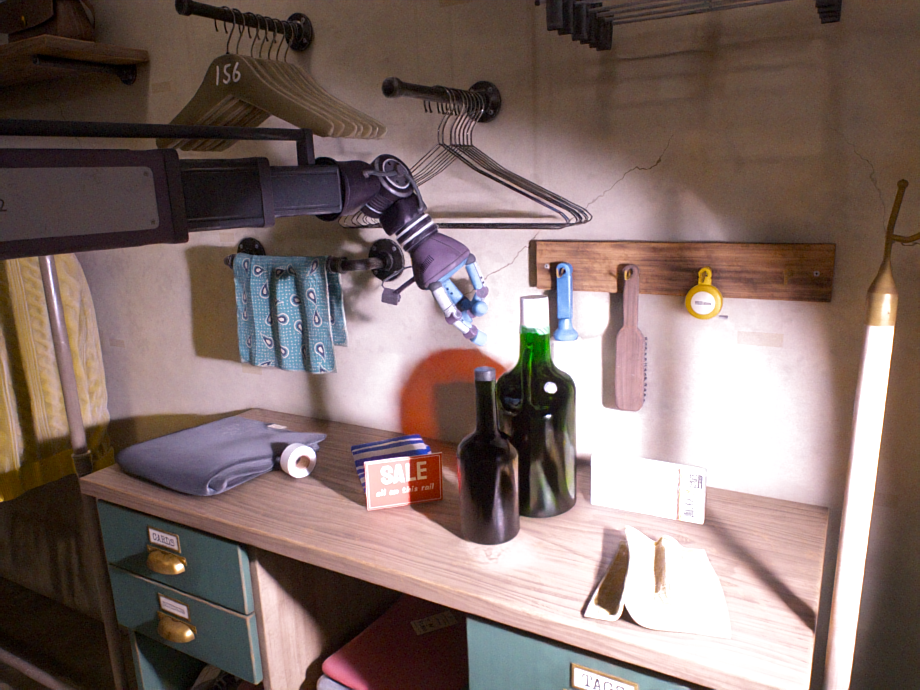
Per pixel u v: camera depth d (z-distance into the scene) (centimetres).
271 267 135.1
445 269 96.3
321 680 116.2
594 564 90.3
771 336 101.9
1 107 185.1
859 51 89.1
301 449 120.2
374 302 137.1
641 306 110.6
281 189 82.3
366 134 118.4
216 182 74.9
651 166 105.1
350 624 132.4
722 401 107.6
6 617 223.3
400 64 122.6
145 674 135.6
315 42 130.5
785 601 81.0
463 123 109.5
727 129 98.8
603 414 118.0
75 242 64.0
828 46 90.7
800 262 96.0
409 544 97.1
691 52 98.9
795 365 101.2
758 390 104.5
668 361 110.4
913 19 85.7
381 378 140.5
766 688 68.8
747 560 89.8
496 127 116.2
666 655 73.5
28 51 137.2
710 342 106.5
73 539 216.5
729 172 99.9
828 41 90.5
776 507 103.4
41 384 163.6
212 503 112.3
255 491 116.1
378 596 139.9
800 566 87.9
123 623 130.0
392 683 113.1
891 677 104.1
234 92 118.0
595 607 80.2
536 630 81.3
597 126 107.8
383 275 133.6
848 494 68.2
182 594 118.1
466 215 122.7
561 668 81.9
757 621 77.6
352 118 116.5
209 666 144.3
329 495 113.5
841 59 90.3
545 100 111.0
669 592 81.4
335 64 129.4
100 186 65.0
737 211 100.5
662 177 104.7
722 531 97.2
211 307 161.2
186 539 114.0
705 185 101.9
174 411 176.8
